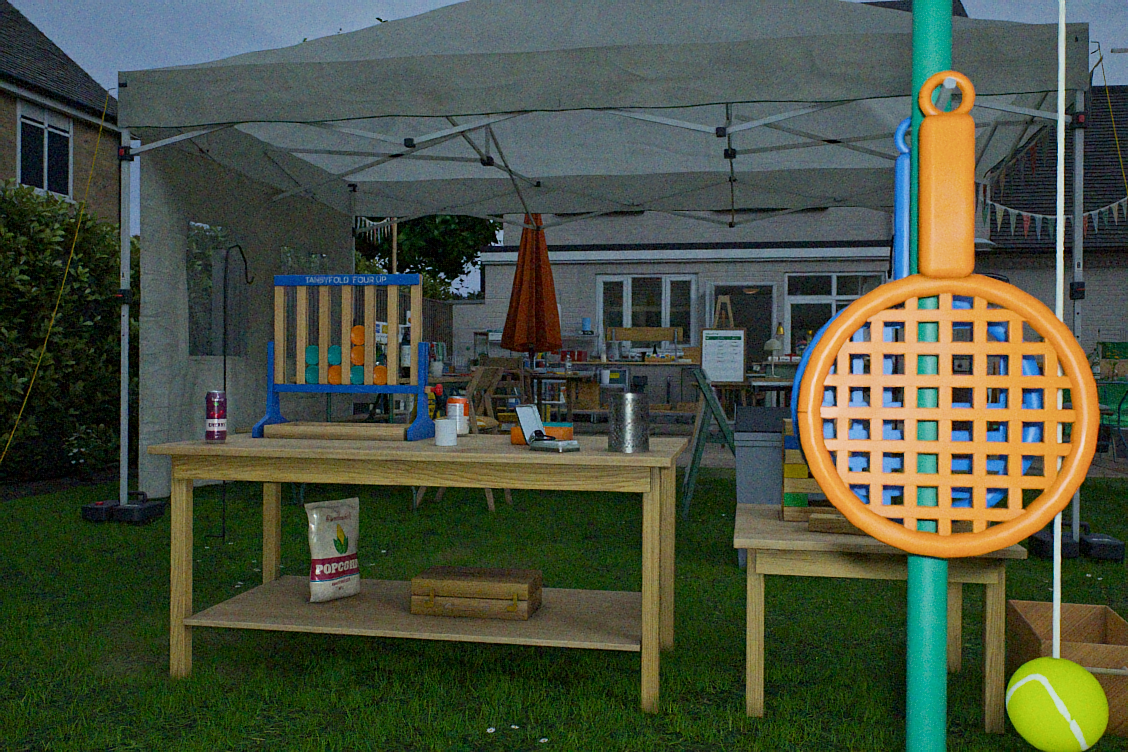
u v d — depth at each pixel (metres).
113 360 7.787
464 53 5.245
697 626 3.159
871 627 3.163
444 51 5.322
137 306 8.119
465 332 15.915
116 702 2.408
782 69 4.537
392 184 8.083
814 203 7.446
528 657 2.807
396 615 2.617
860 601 3.518
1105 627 2.601
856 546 2.234
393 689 2.497
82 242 7.491
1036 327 0.667
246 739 2.176
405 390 2.835
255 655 2.807
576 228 16.746
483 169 7.797
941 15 0.725
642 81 4.651
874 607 3.417
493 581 2.600
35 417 6.947
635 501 6.126
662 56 4.638
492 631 2.465
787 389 5.204
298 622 2.538
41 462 7.014
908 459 0.680
